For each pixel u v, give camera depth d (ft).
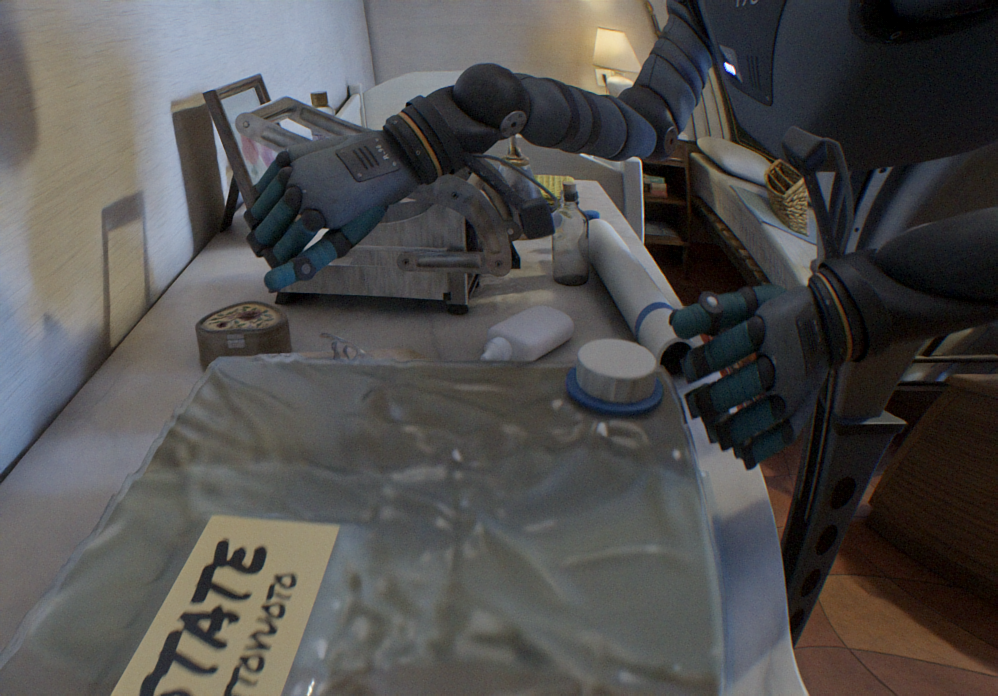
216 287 2.751
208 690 0.730
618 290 1.936
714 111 8.508
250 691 0.719
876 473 4.389
